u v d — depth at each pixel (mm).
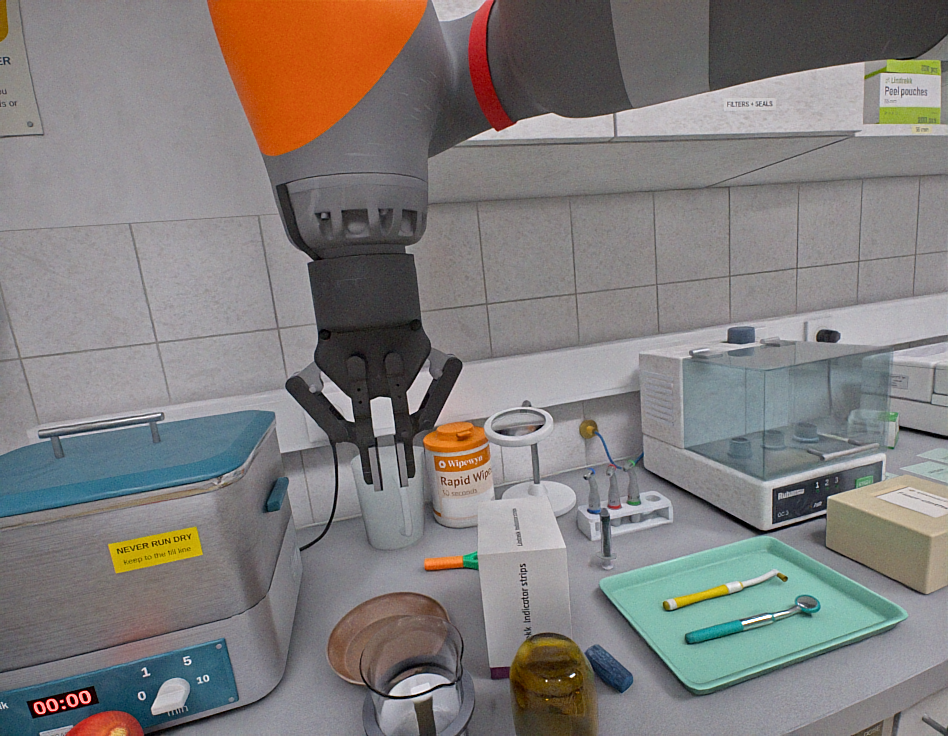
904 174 1098
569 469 995
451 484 784
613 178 800
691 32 169
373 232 271
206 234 757
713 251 1013
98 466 454
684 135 602
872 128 702
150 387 769
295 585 624
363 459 335
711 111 605
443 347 888
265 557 493
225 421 600
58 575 403
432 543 763
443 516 806
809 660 458
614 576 596
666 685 448
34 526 393
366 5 232
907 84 727
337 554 760
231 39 245
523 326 924
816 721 397
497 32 266
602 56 184
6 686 404
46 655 410
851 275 1125
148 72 711
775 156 768
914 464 848
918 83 732
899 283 1170
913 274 1178
